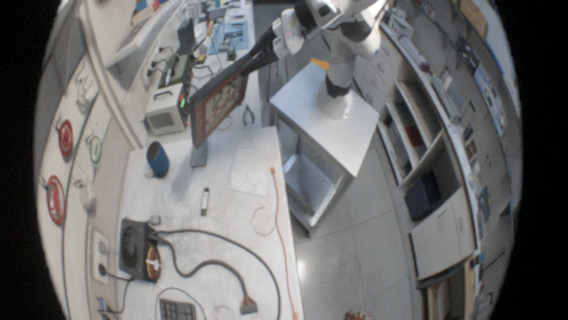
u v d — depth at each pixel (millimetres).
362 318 848
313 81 880
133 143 619
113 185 449
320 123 752
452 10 603
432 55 1185
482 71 404
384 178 1632
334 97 699
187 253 456
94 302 153
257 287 436
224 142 647
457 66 817
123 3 369
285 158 1679
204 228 500
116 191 467
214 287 422
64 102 126
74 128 197
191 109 288
